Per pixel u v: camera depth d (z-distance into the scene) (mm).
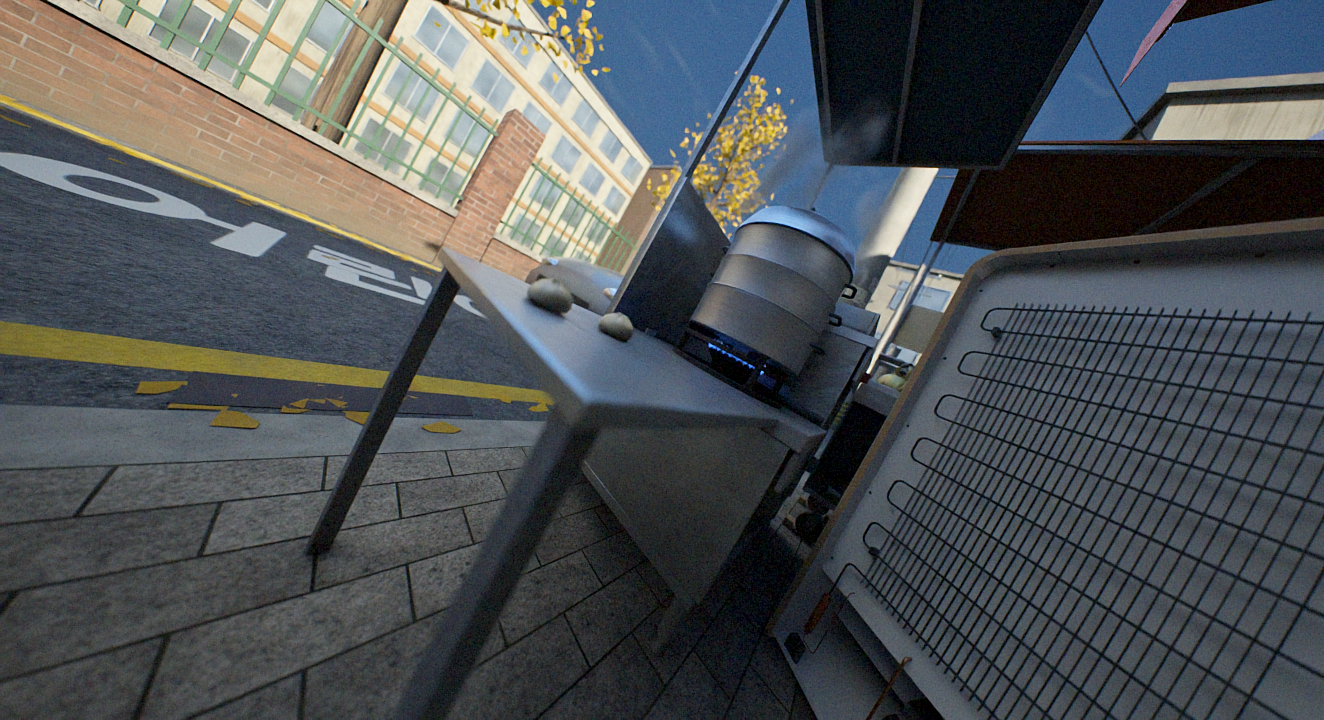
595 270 2162
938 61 907
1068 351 472
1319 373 293
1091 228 1164
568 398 141
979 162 1127
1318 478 264
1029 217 1264
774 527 1174
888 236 2380
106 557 287
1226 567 291
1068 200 1114
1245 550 287
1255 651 261
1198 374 358
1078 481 404
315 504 440
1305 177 732
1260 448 295
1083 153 937
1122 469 376
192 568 313
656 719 406
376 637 343
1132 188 967
